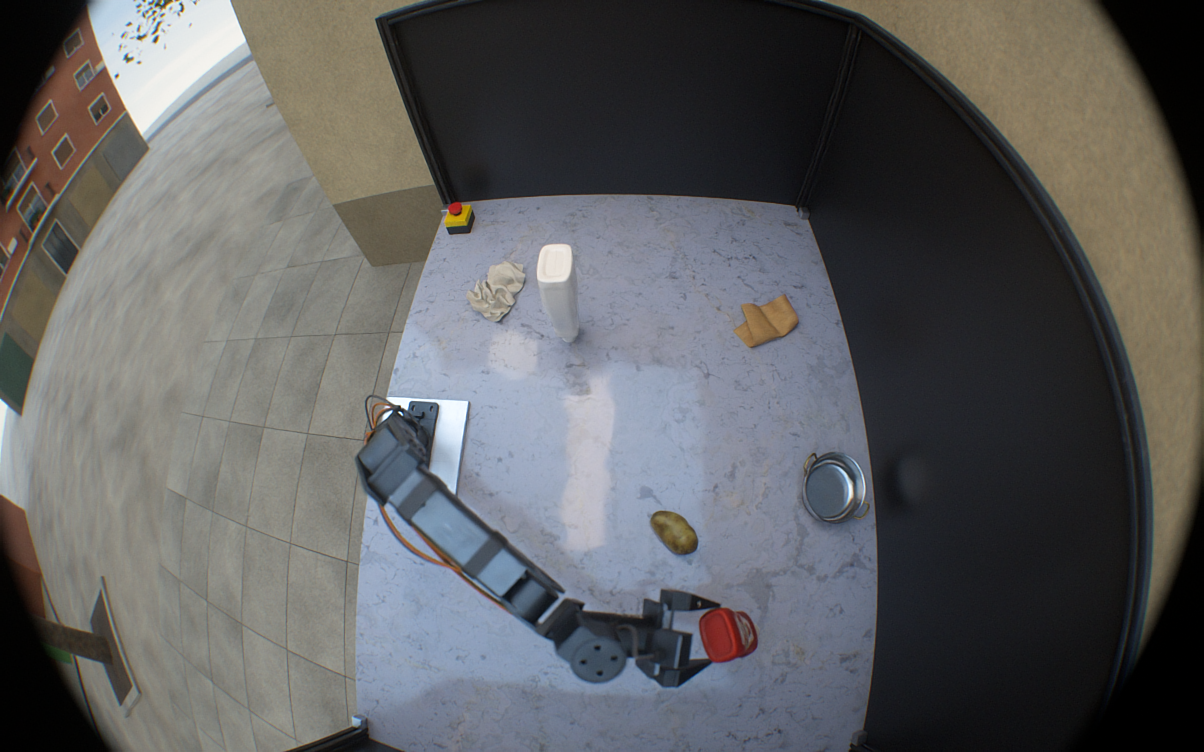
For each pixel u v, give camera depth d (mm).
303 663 1234
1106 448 154
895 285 679
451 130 960
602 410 869
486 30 701
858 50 606
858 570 661
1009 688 173
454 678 615
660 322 958
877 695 484
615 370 909
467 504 789
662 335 942
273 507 1618
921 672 391
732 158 1012
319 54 1040
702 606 461
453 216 1100
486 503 789
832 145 869
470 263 1079
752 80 784
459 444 836
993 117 327
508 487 803
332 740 422
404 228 2029
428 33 688
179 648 1080
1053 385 266
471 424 869
